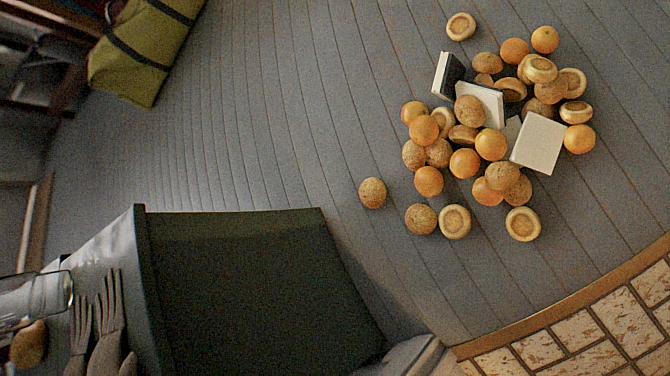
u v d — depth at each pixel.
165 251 0.166
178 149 0.617
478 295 0.506
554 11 0.769
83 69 0.616
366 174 0.618
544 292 0.507
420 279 0.519
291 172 0.613
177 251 0.183
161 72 0.701
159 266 0.147
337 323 0.371
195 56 0.776
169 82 0.733
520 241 0.556
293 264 0.386
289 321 0.281
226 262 0.252
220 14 0.849
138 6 0.595
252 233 0.342
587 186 0.599
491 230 0.567
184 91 0.714
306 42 0.769
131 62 0.554
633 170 0.606
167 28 0.689
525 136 0.583
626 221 0.563
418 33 0.761
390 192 0.601
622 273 0.513
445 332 0.465
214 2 0.881
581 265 0.529
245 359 0.166
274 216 0.422
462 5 0.788
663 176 0.596
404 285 0.511
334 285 0.445
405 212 0.583
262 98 0.700
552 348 0.448
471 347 0.448
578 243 0.550
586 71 0.702
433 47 0.743
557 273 0.524
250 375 0.154
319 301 0.376
